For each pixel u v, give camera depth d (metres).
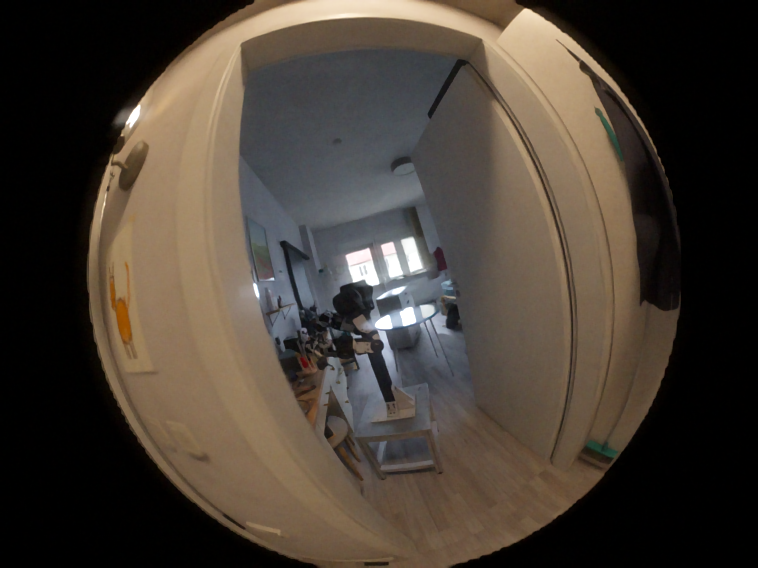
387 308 3.093
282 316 1.996
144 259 0.175
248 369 0.213
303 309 2.481
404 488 0.743
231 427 0.194
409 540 0.307
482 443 0.922
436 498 0.610
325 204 3.833
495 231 0.799
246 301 0.274
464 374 1.867
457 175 0.921
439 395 1.667
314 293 4.453
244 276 0.289
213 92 0.187
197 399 0.185
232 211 0.280
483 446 0.892
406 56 0.995
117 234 0.145
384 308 3.108
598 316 0.377
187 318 0.194
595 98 0.186
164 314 0.183
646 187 0.129
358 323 0.836
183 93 0.176
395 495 0.697
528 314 0.708
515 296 0.772
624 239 0.308
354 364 2.968
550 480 0.371
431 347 2.850
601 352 0.360
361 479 0.855
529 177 0.527
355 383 2.374
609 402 0.328
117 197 0.135
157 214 0.183
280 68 0.807
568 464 0.357
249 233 1.597
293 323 2.297
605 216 0.366
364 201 4.379
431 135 0.985
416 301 5.790
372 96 1.439
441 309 4.266
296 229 4.190
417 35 0.355
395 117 1.843
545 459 0.530
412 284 5.790
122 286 0.150
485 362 1.120
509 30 0.259
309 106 1.335
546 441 0.560
